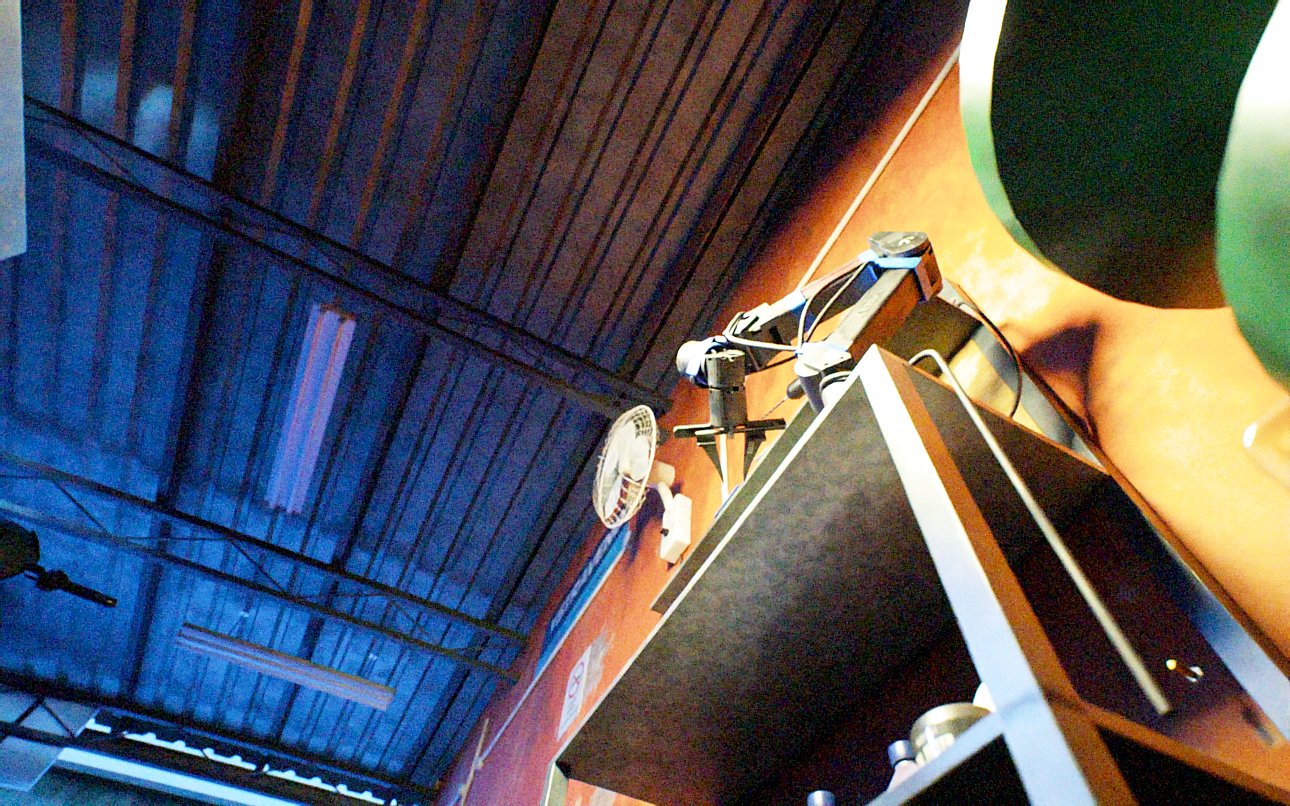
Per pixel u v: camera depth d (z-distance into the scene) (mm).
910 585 856
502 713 3772
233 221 2619
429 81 2606
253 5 2404
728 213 2849
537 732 2836
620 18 2496
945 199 1497
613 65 2573
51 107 2572
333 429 3403
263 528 3729
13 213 634
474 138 2708
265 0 2448
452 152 2736
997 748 363
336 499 3624
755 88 2609
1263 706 539
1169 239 437
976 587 417
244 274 3001
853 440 739
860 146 2228
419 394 3297
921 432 557
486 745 3801
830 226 2157
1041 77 402
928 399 708
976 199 1370
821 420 728
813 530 812
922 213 1575
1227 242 261
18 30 562
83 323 3127
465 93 2651
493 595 3968
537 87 2614
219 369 3239
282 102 2651
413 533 3737
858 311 881
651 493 2806
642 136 2700
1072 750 320
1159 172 405
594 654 2543
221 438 3469
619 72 2591
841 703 992
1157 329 826
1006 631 382
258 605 4057
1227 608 592
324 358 2909
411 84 2637
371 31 2549
